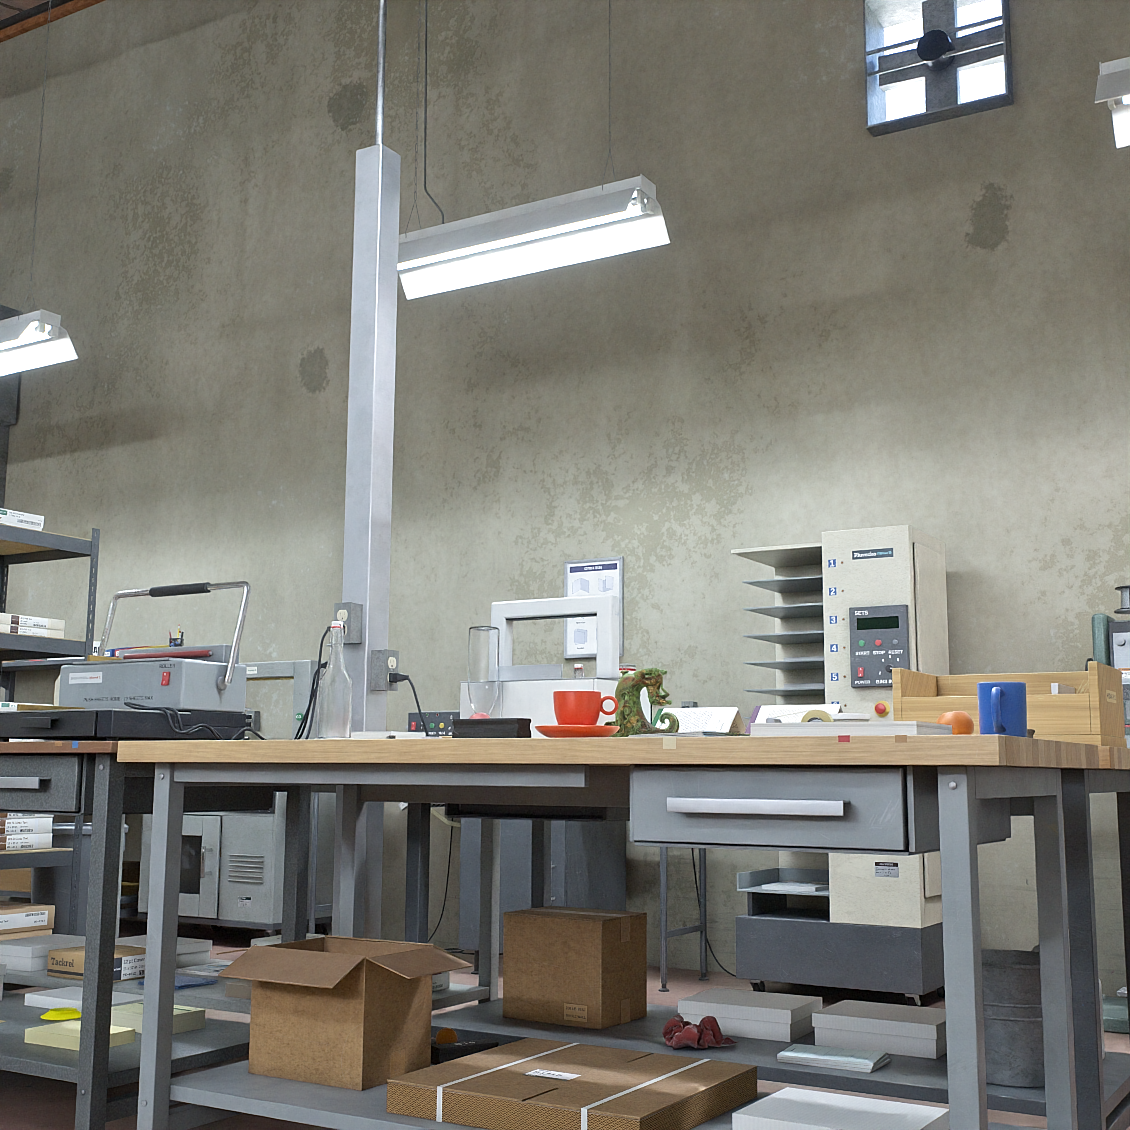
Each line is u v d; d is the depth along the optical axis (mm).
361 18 7799
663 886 5463
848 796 2152
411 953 2961
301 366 7679
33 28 9354
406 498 7172
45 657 5871
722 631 6149
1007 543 5556
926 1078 2969
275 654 7494
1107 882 5197
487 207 7153
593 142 6863
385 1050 2888
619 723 2785
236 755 2759
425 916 3631
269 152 8037
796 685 5719
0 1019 3586
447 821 6771
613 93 6840
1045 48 5746
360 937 3403
